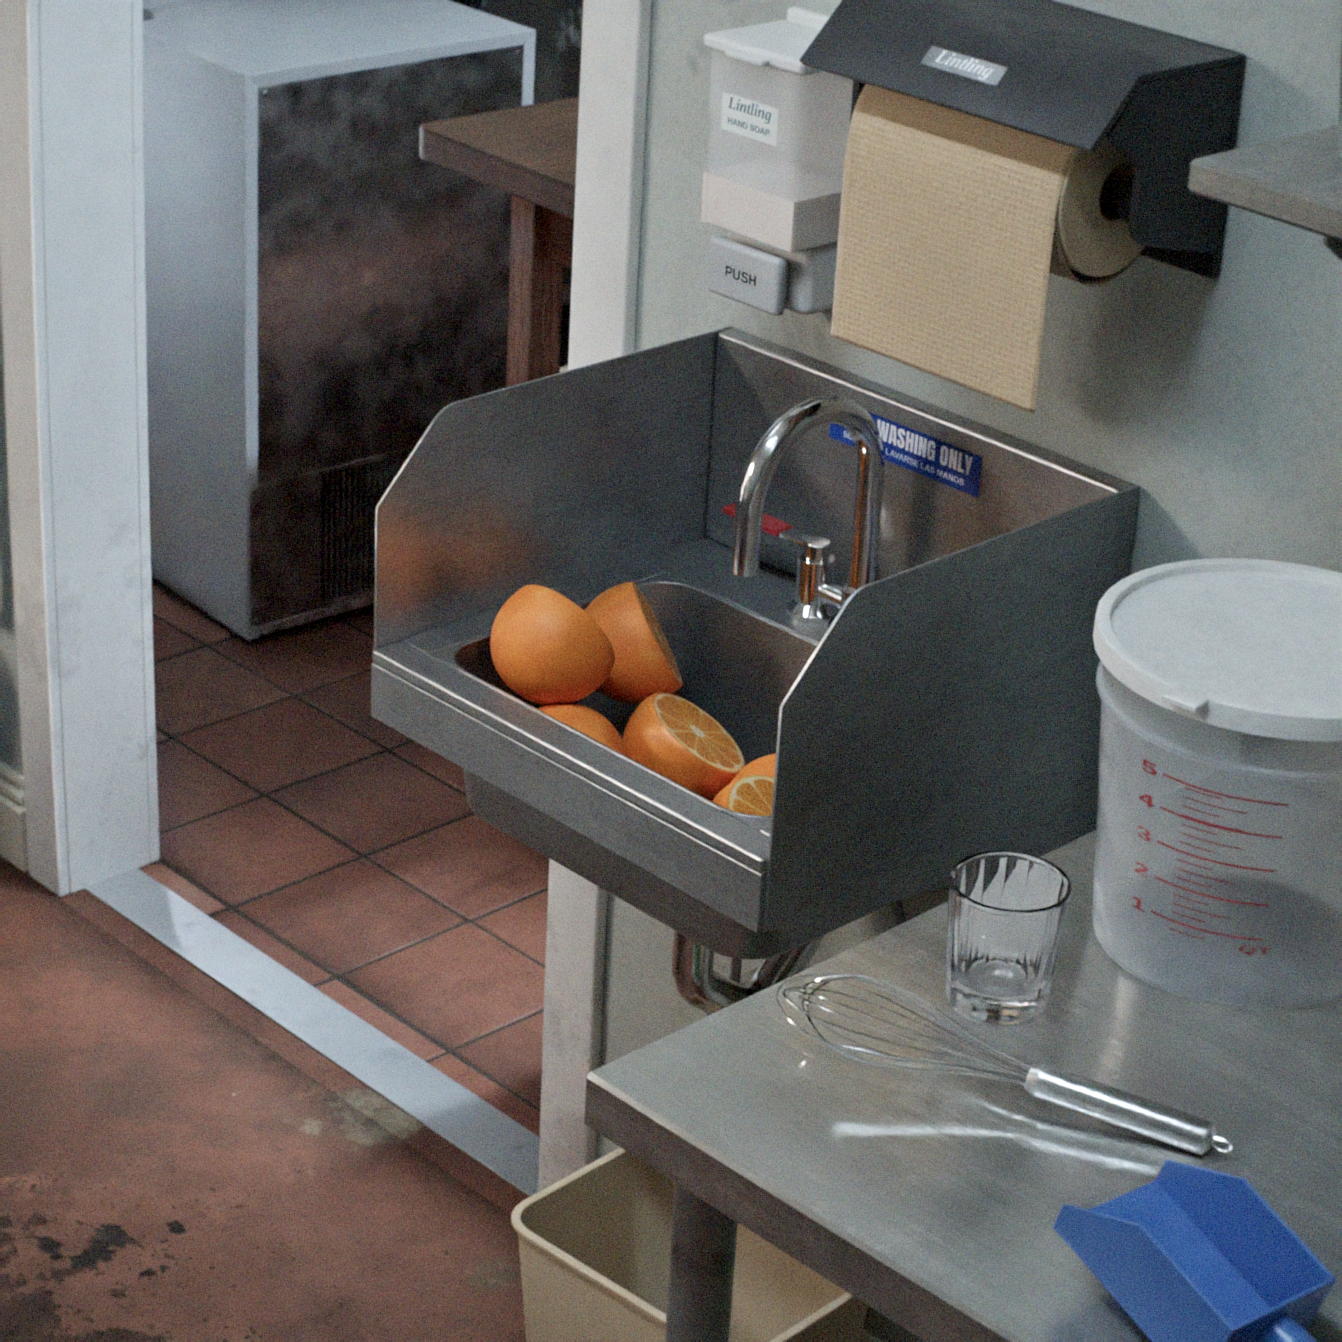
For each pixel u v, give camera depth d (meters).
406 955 3.583
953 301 2.130
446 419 2.331
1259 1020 1.864
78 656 3.538
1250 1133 1.751
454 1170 3.196
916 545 2.414
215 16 4.193
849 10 2.146
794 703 2.052
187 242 4.136
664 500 2.544
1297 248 2.085
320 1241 3.070
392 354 4.257
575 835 2.308
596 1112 1.781
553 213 3.581
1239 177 1.785
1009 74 2.044
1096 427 2.270
